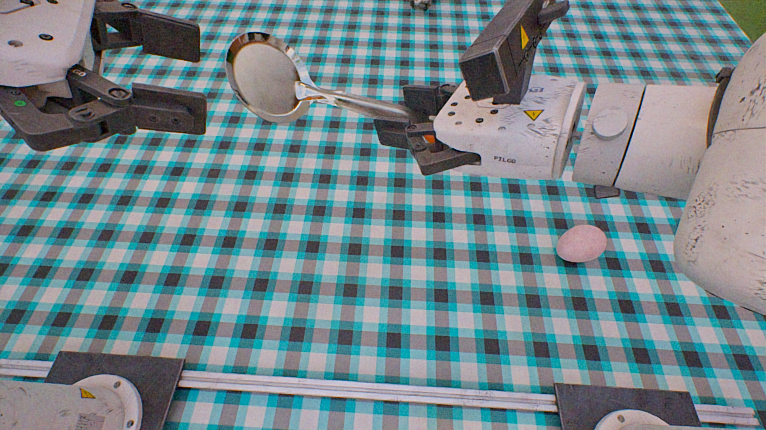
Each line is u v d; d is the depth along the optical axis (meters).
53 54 0.174
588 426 0.422
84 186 0.633
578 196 0.627
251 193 0.627
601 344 0.496
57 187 0.632
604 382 0.471
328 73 0.800
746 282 0.143
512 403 0.439
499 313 0.518
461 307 0.522
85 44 0.193
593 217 0.605
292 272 0.550
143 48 0.261
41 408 0.317
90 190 0.629
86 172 0.650
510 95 0.258
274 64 0.282
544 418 0.449
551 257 0.565
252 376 0.454
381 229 0.590
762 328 0.509
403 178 0.646
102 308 0.519
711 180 0.161
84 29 0.196
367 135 0.701
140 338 0.497
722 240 0.151
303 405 0.455
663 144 0.210
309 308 0.521
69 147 0.681
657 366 0.481
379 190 0.632
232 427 0.442
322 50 0.844
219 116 0.727
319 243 0.576
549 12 0.227
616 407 0.432
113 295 0.529
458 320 0.512
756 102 0.147
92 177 0.644
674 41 0.870
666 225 0.597
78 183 0.637
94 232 0.585
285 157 0.671
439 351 0.490
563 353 0.490
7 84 0.173
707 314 0.519
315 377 0.472
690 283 0.544
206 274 0.547
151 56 0.829
